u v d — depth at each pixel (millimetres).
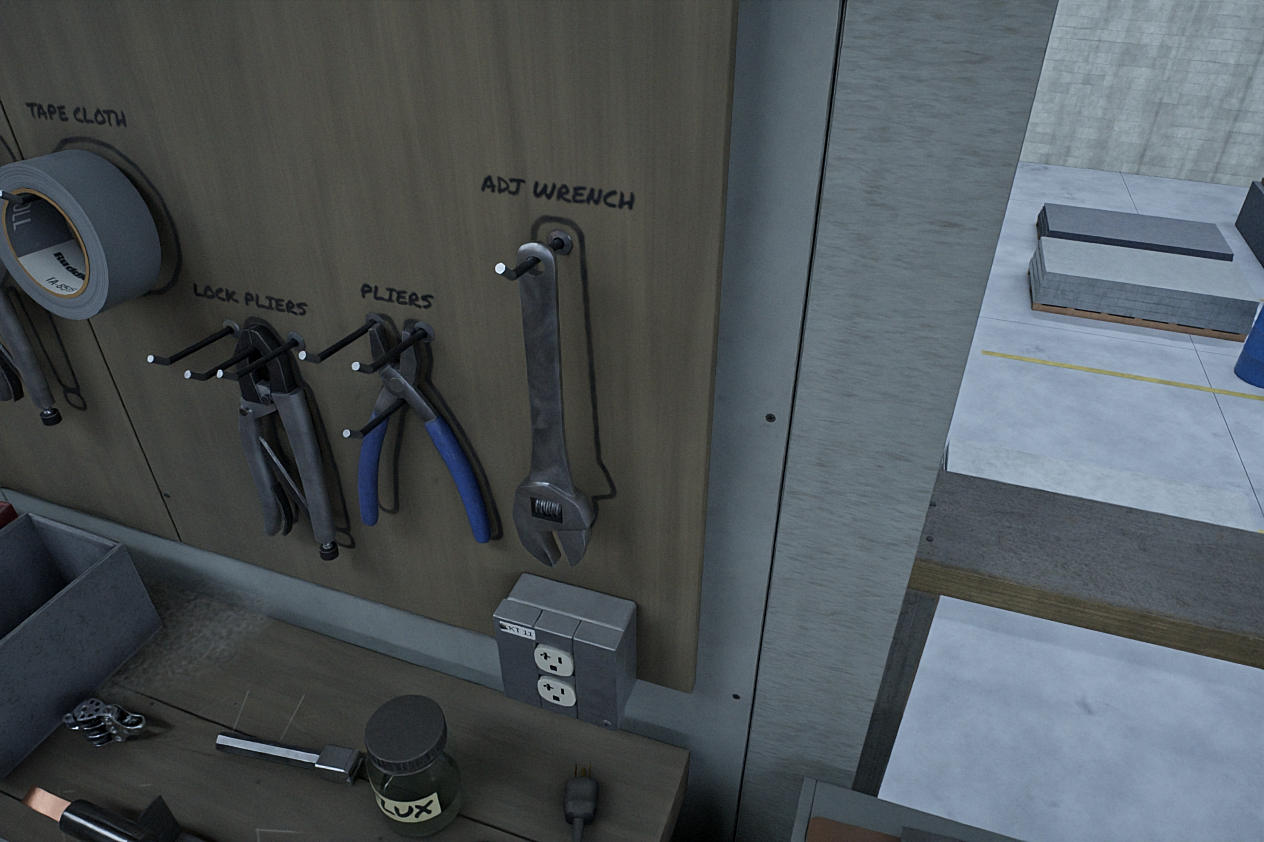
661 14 415
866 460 558
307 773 753
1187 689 5603
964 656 5863
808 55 433
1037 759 5186
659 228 480
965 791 5015
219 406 711
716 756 802
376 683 836
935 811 4911
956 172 440
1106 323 9950
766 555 636
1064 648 5911
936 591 727
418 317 579
